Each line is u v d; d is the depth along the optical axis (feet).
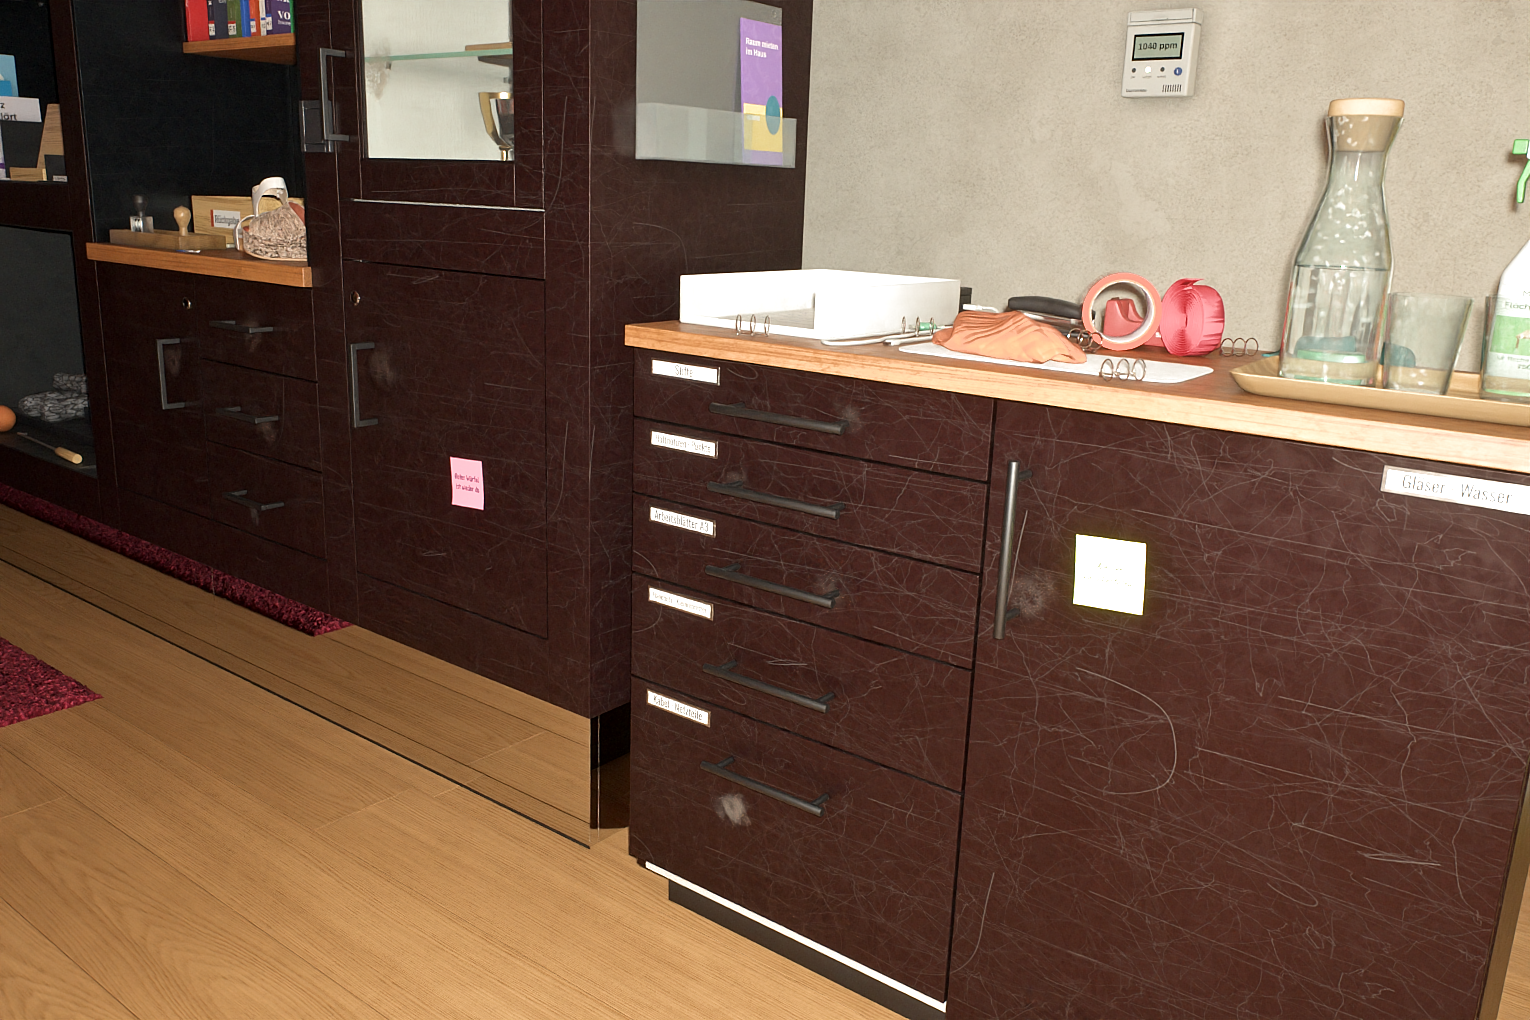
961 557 4.591
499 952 5.761
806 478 4.978
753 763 5.435
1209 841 4.180
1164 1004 4.392
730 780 5.542
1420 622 3.650
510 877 6.387
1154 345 5.307
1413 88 7.346
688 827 5.766
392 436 6.609
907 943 5.072
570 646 5.996
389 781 7.359
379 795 7.188
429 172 6.040
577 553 5.847
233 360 7.486
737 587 5.313
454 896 6.199
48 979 5.454
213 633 8.936
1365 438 3.620
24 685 8.392
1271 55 7.797
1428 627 3.639
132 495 8.635
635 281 5.716
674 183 5.809
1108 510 4.198
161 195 8.615
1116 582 4.222
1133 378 4.259
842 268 10.075
